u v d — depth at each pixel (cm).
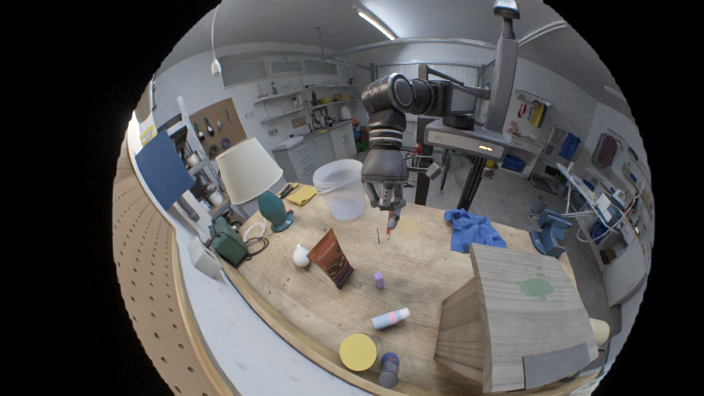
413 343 27.3
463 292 22.6
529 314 9.8
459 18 68.4
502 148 40.9
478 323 14.3
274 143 169.2
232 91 84.2
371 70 225.1
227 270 31.7
